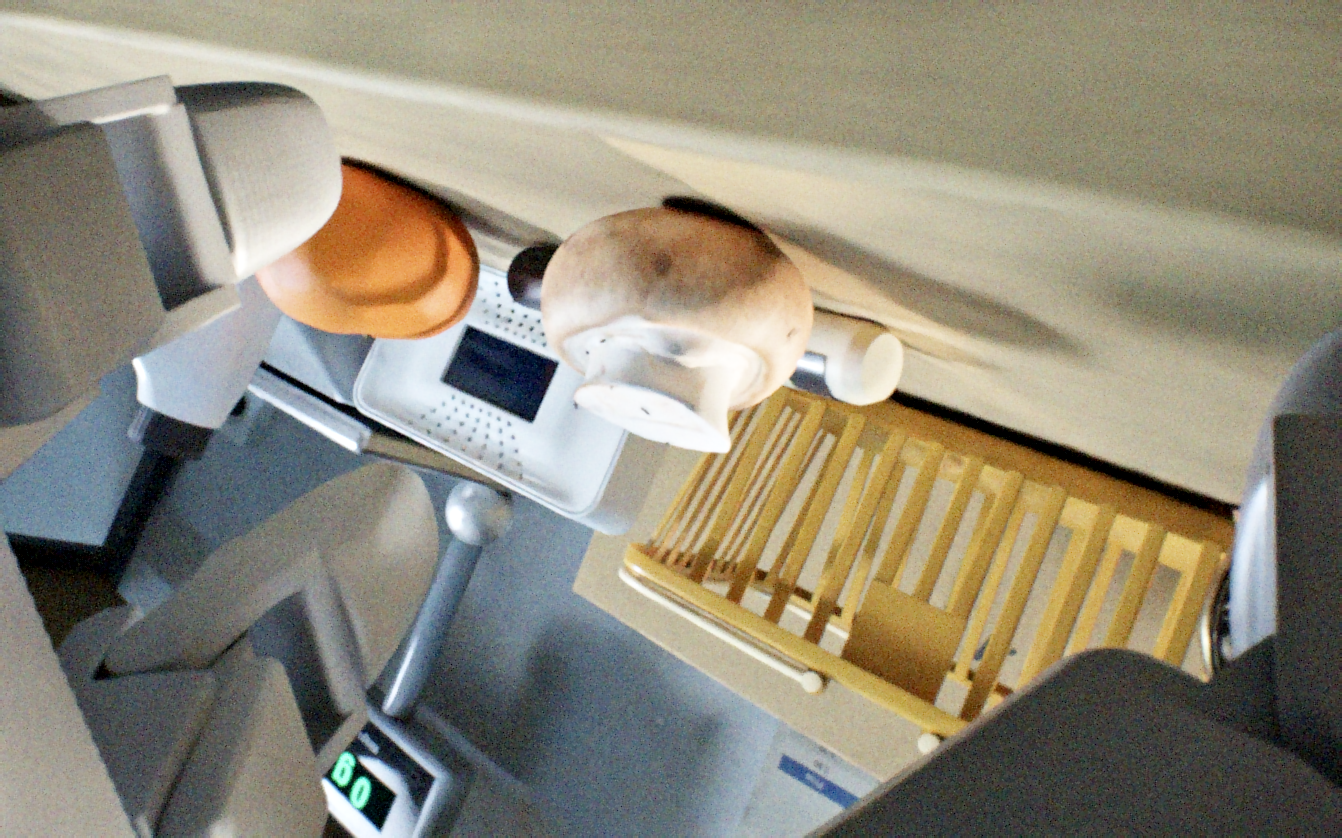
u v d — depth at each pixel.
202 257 0.107
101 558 1.291
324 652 0.121
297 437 1.228
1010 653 0.390
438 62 0.176
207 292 0.107
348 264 0.271
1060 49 0.111
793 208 0.146
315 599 0.120
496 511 0.592
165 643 0.105
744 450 0.327
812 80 0.129
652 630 0.491
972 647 0.354
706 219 0.163
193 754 0.091
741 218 0.164
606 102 0.149
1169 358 0.140
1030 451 0.260
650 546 0.293
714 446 0.172
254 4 0.219
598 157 0.164
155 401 0.357
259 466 1.253
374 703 0.828
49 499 1.518
